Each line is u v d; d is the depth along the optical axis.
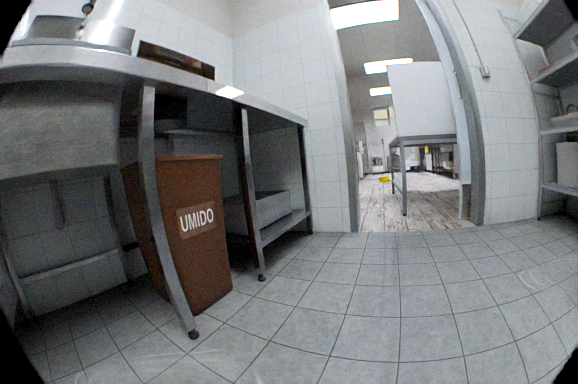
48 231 0.377
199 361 0.387
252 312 0.661
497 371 0.137
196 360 0.388
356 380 0.321
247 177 0.851
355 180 1.421
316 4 1.328
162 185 0.537
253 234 0.873
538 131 0.669
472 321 0.367
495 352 0.201
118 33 0.643
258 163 1.745
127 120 0.685
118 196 0.820
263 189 1.755
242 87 1.730
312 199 1.579
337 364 0.390
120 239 0.742
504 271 0.505
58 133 0.227
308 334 0.530
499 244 0.724
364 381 0.312
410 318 0.505
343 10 2.185
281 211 1.355
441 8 0.894
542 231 0.575
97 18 0.446
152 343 0.408
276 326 0.580
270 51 1.569
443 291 0.580
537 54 0.506
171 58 1.183
